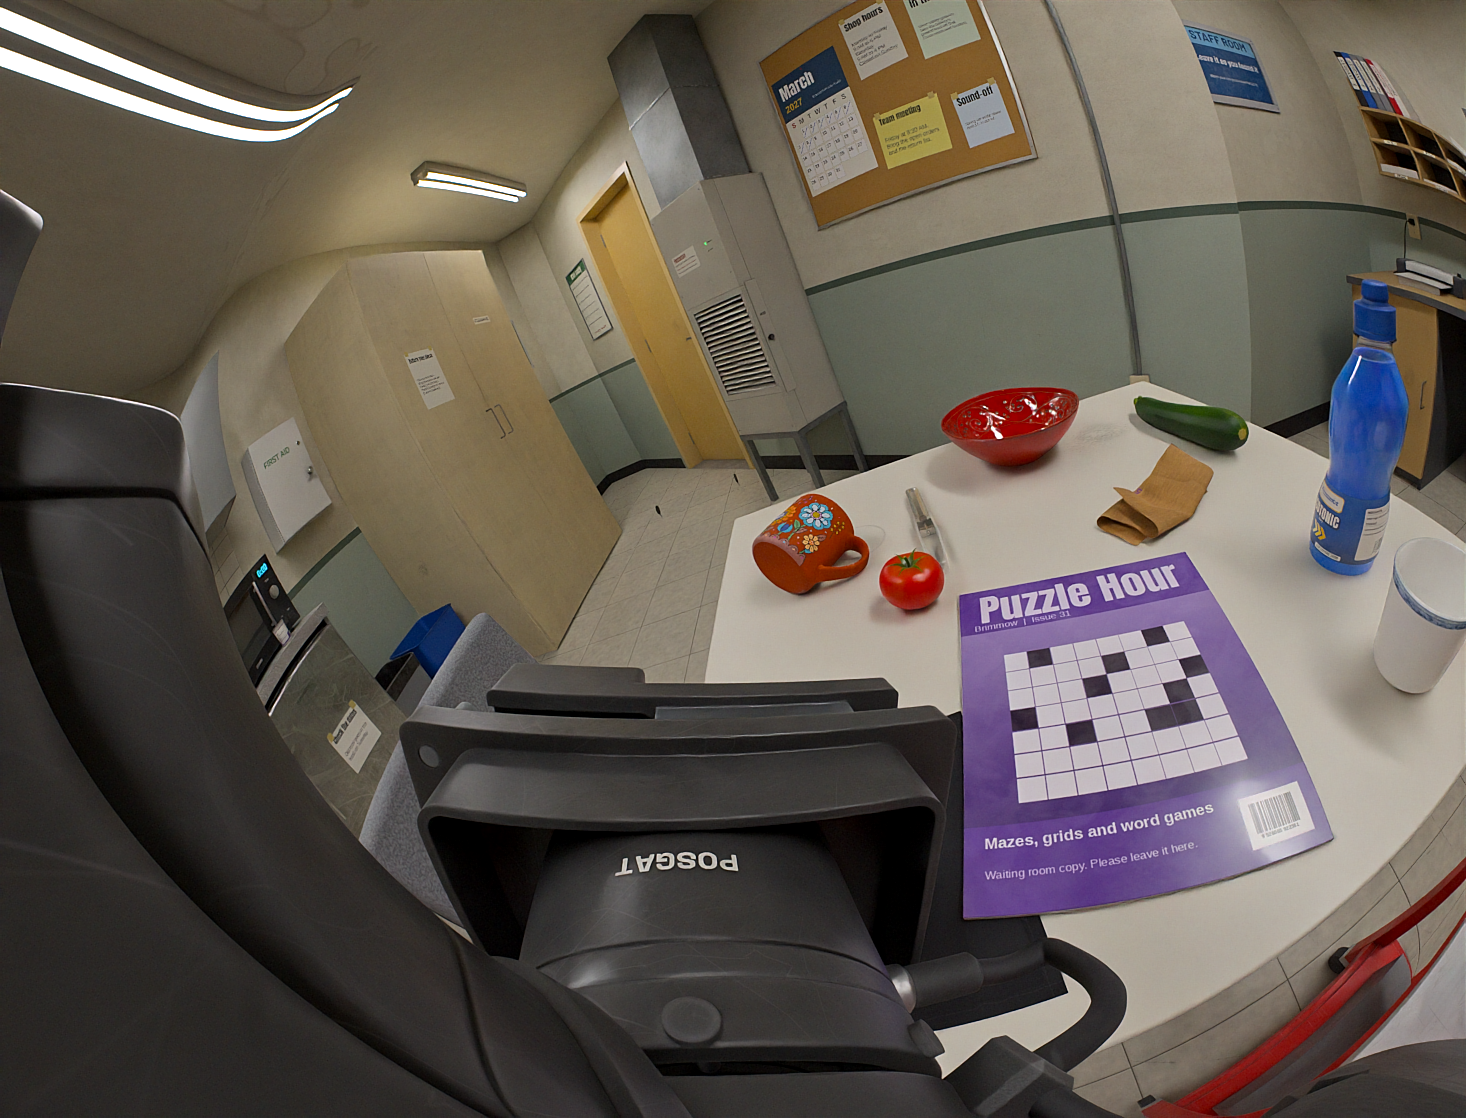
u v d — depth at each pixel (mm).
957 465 673
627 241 2800
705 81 1539
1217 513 418
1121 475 527
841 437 2616
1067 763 268
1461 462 1102
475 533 1713
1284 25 710
